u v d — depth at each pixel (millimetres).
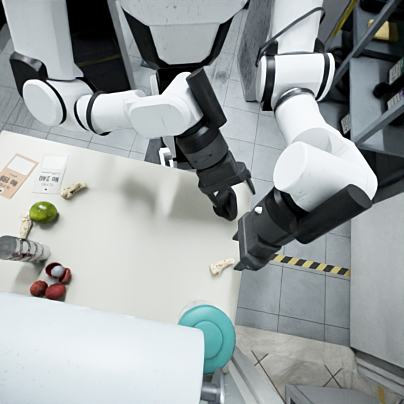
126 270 551
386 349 1093
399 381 1038
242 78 1812
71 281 531
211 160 429
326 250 1484
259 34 1430
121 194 608
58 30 380
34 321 203
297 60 388
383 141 1186
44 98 396
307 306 1362
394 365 1084
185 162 837
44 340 192
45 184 595
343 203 239
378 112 1245
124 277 545
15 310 211
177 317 530
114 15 1201
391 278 1153
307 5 377
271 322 1314
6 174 592
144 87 1748
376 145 1173
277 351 1270
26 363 179
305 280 1410
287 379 1233
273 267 1415
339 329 1340
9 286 515
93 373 182
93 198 597
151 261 563
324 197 274
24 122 1552
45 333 196
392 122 1209
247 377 476
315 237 286
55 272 499
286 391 1193
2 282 516
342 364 1283
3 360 179
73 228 569
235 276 572
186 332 232
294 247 1469
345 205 238
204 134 396
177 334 225
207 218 612
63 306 232
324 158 256
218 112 378
